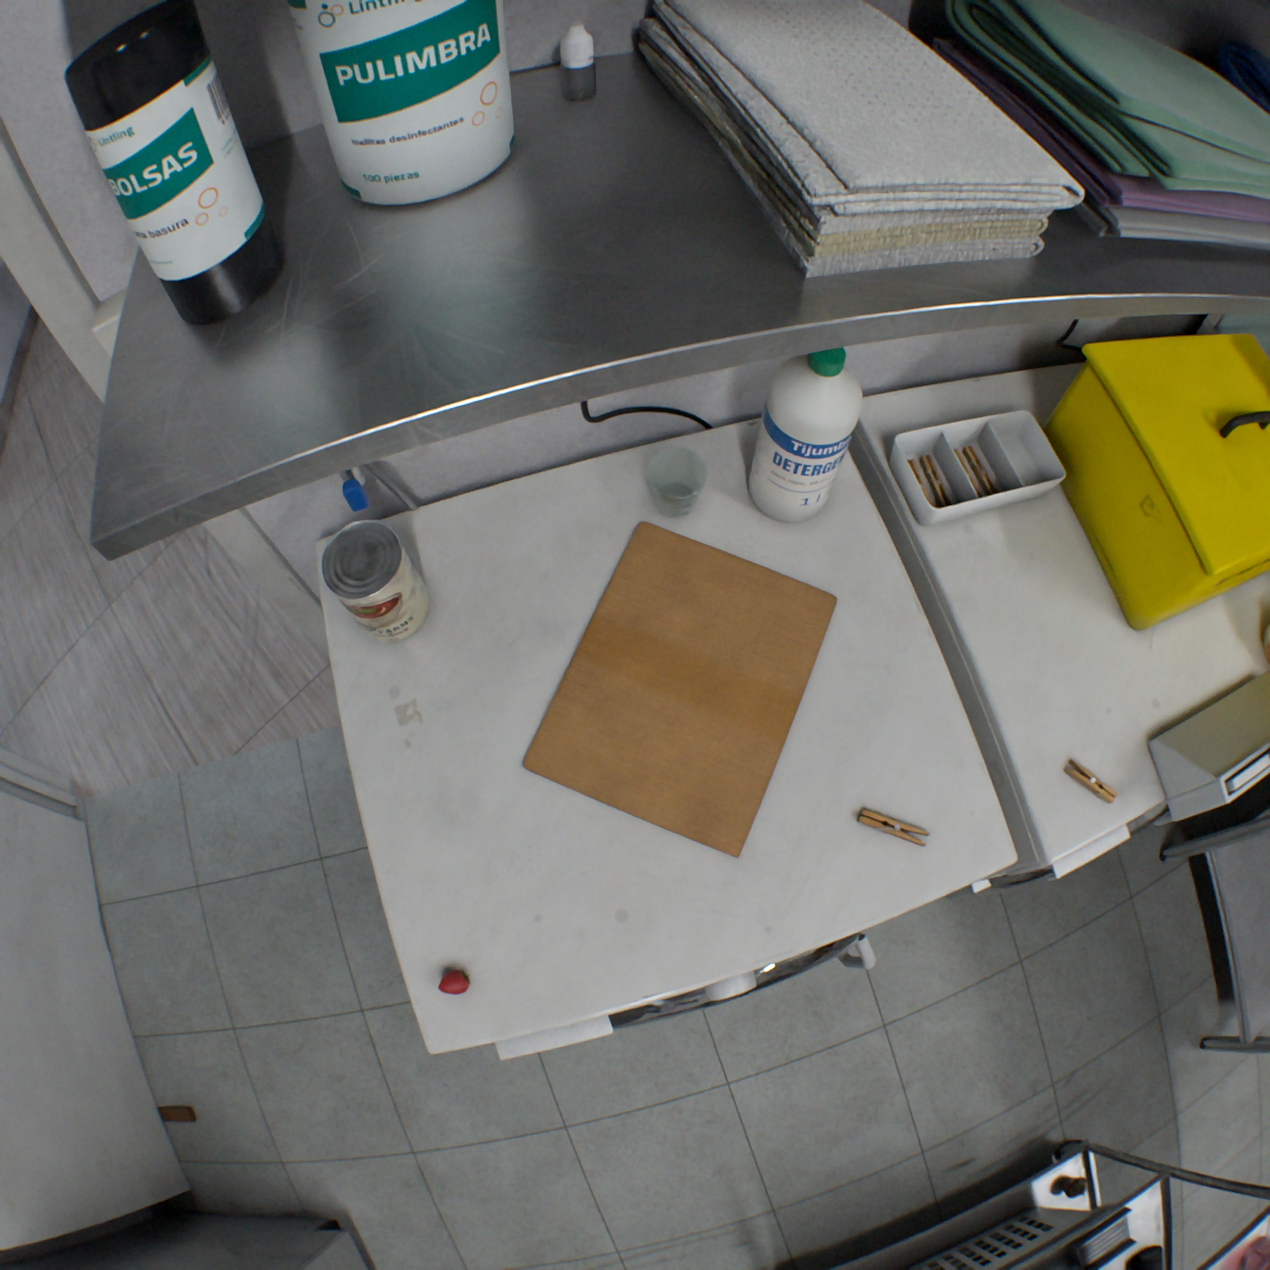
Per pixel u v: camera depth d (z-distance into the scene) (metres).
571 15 0.394
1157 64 0.345
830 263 0.342
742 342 0.335
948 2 0.364
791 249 0.350
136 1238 0.893
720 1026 1.423
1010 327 0.892
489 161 0.365
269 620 1.708
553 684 0.778
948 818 0.733
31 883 1.185
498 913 0.699
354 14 0.238
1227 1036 1.257
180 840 1.519
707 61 0.333
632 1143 1.330
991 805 0.737
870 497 0.858
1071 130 0.348
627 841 0.726
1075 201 0.313
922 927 1.490
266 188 0.384
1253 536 0.648
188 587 1.737
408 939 0.687
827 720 0.768
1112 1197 1.207
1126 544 0.772
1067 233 0.377
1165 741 0.726
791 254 0.353
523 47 0.411
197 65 0.209
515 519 0.841
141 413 0.321
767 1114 1.353
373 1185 1.264
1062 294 0.355
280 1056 1.361
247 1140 1.275
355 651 0.787
